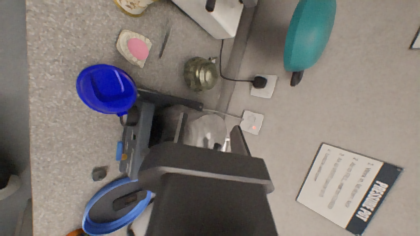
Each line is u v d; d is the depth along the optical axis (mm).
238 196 91
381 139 321
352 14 354
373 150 329
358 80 346
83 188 335
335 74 374
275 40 477
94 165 336
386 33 317
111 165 366
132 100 200
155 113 381
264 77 494
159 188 84
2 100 695
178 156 96
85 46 258
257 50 520
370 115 332
